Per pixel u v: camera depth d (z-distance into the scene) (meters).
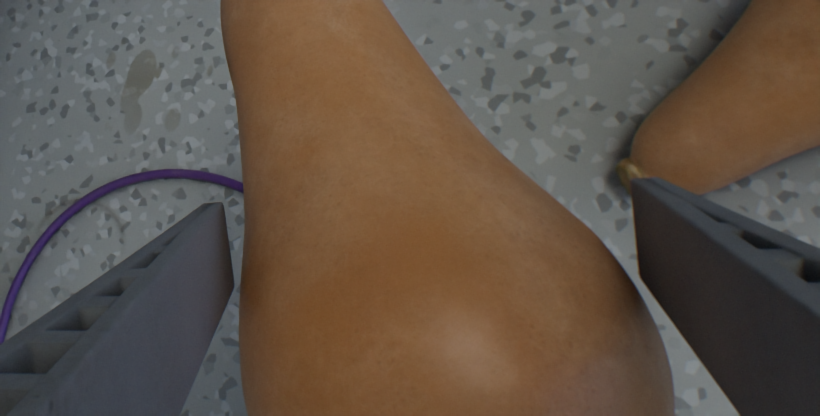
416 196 0.122
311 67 0.143
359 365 0.112
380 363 0.111
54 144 0.397
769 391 0.080
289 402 0.120
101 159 0.384
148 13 0.410
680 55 0.311
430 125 0.132
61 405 0.074
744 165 0.266
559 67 0.325
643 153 0.279
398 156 0.127
